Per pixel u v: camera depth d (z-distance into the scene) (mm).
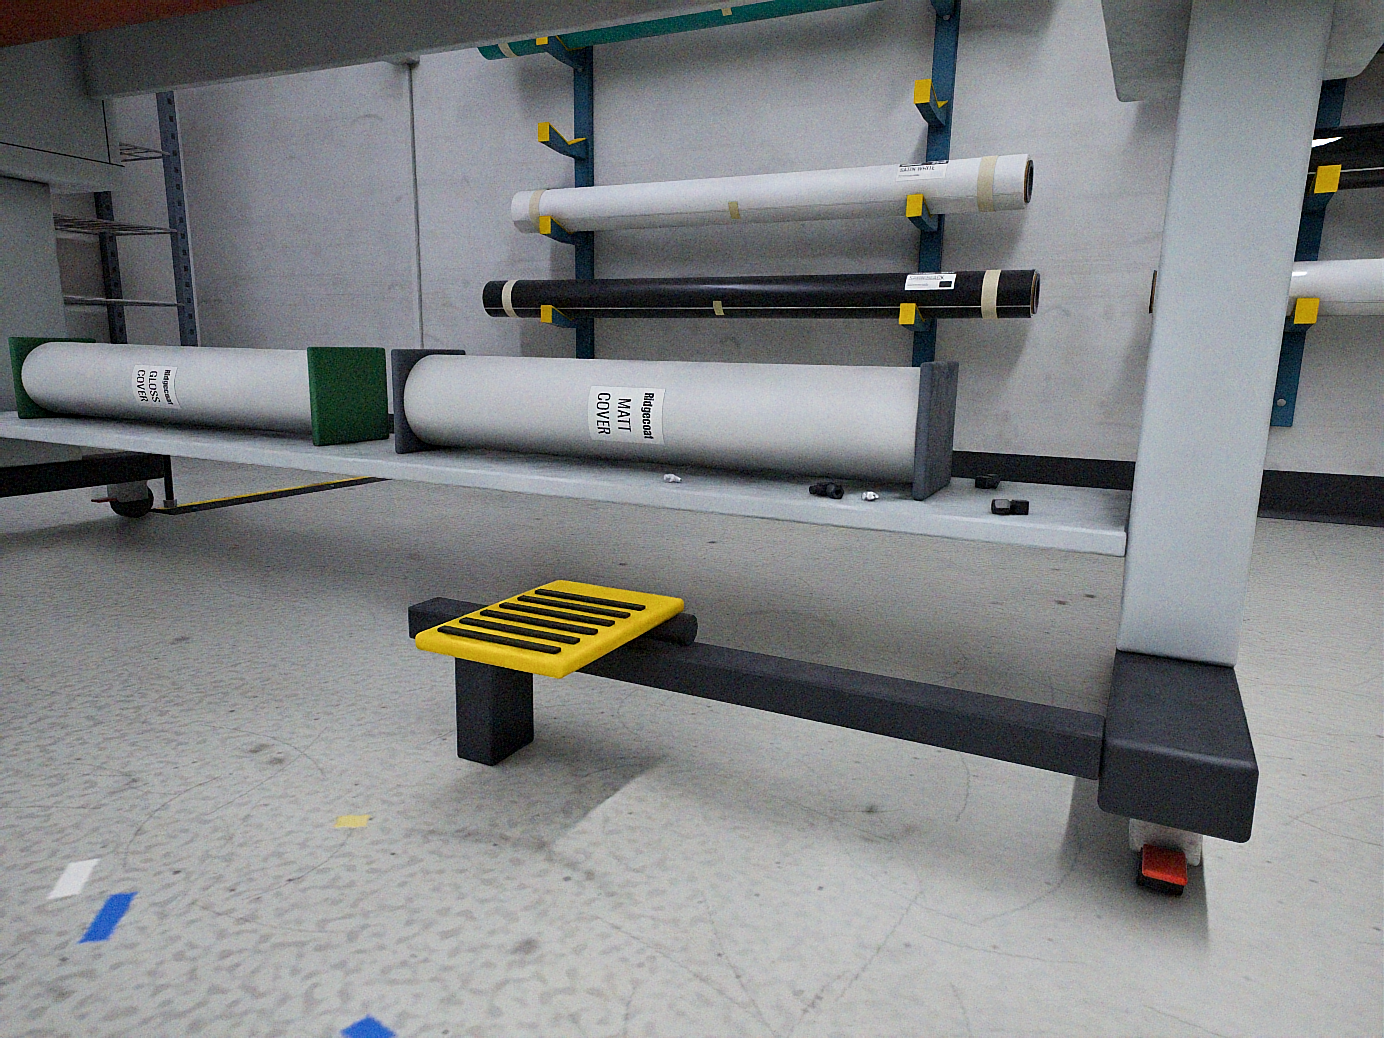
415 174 2920
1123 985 531
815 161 2350
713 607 1262
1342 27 727
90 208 3120
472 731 783
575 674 999
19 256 1568
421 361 1107
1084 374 2147
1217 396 662
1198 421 670
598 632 624
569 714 892
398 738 834
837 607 1273
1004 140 2146
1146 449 688
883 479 877
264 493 2066
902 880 626
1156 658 707
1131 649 714
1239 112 632
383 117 2948
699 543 1666
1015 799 742
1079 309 2130
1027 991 524
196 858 642
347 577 1389
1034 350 2187
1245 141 633
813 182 2192
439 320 2978
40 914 582
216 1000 508
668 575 1432
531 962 538
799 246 2403
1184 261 659
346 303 3146
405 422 1102
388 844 660
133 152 2948
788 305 2272
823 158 2339
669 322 2607
